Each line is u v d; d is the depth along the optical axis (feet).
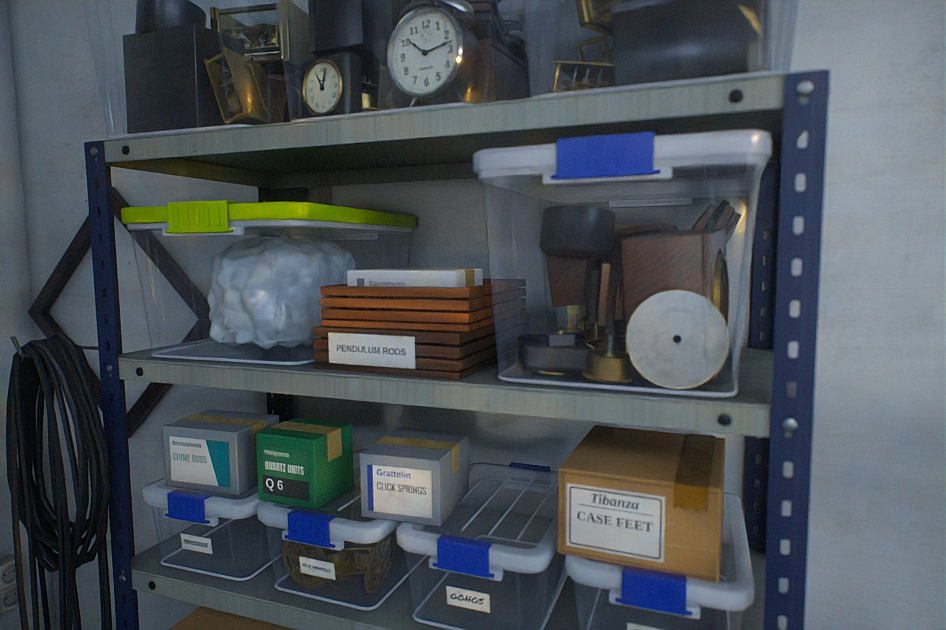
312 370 2.587
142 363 2.885
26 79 4.820
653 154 1.957
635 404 2.092
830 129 2.941
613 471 2.256
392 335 2.463
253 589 2.844
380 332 2.484
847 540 3.080
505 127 2.162
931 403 2.901
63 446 5.068
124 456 3.107
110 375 2.966
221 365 2.722
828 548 3.114
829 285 3.003
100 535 2.973
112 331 2.922
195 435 2.951
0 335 4.822
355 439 4.057
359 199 3.879
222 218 2.615
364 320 2.565
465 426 3.765
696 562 2.135
